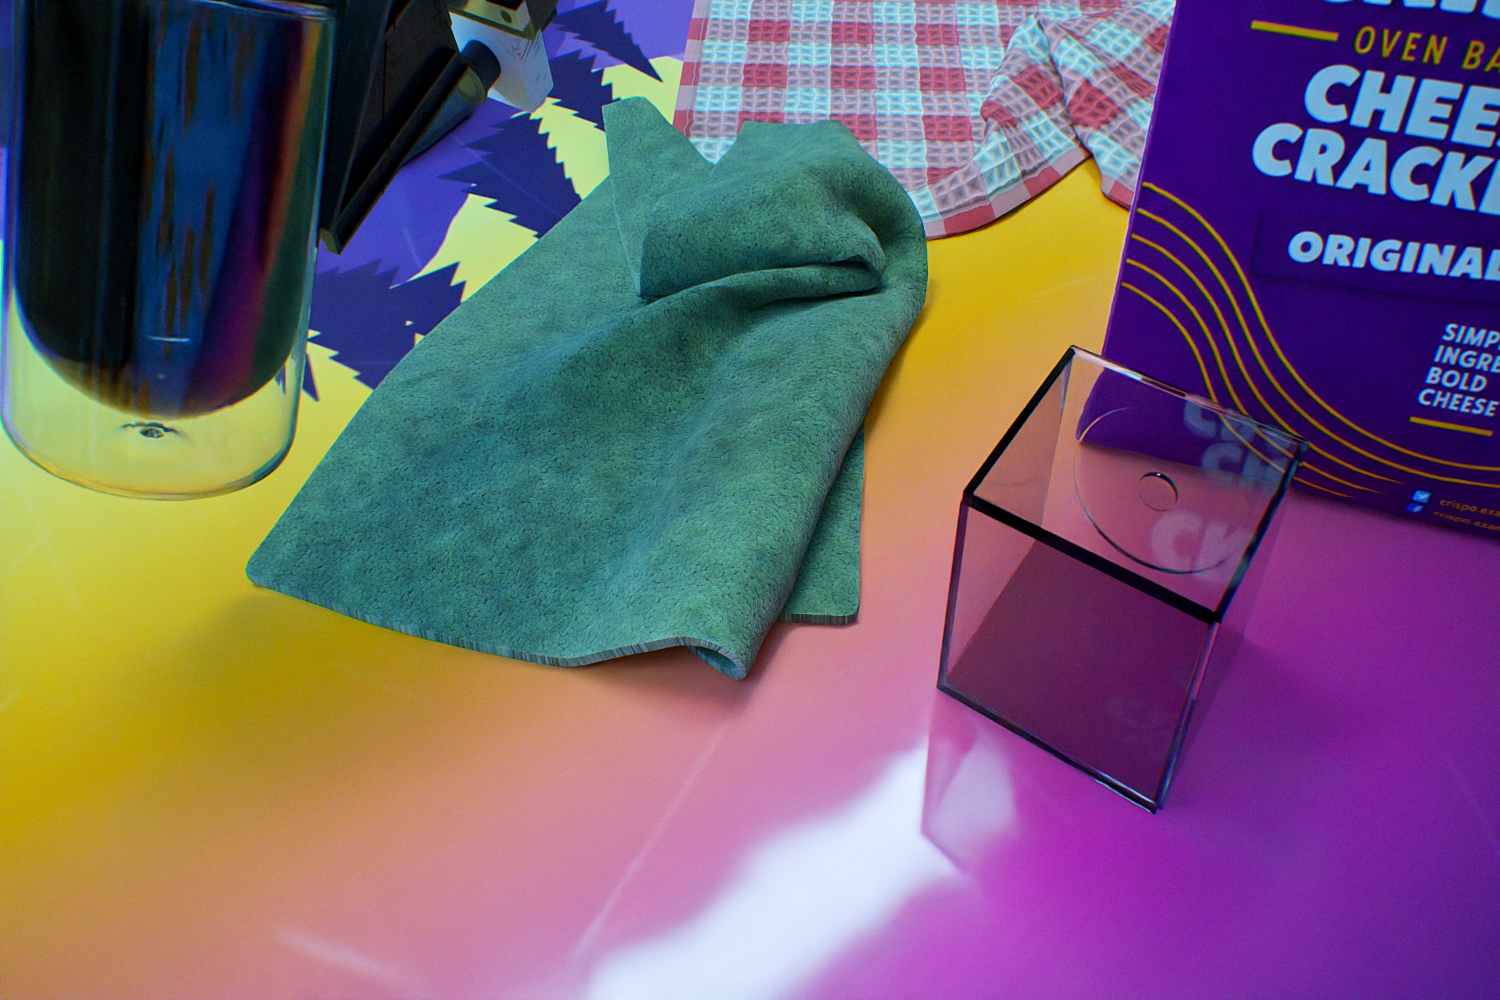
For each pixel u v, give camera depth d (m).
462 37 0.462
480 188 0.630
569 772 0.395
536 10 0.398
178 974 0.353
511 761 0.398
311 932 0.361
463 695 0.416
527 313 0.552
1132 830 0.379
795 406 0.471
